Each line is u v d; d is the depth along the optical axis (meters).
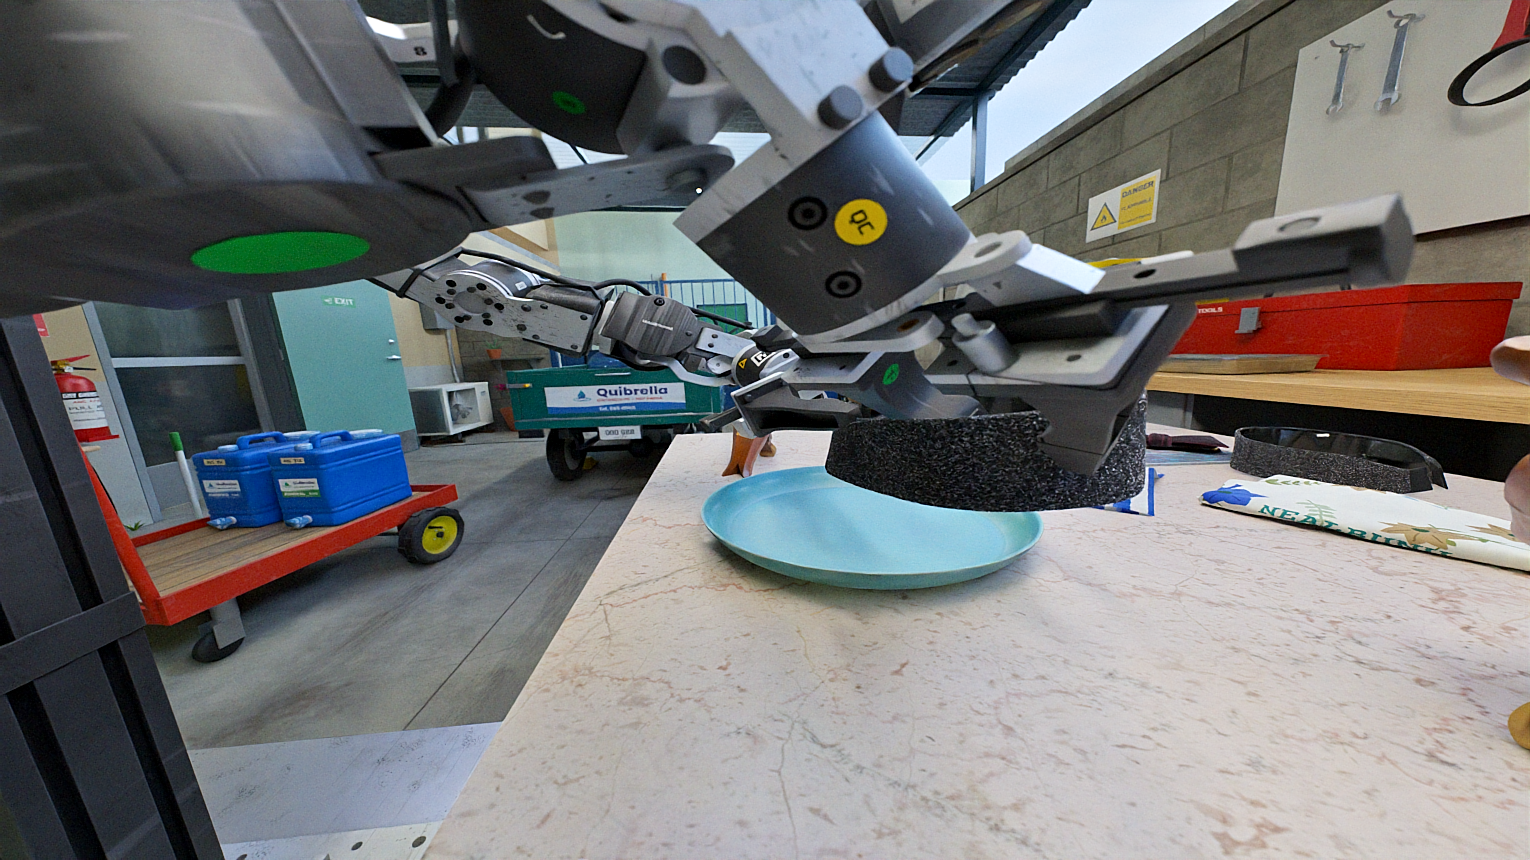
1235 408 0.859
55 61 0.057
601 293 0.395
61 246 0.066
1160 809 0.145
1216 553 0.313
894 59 0.084
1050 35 2.311
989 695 0.194
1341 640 0.221
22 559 0.207
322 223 0.081
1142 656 0.215
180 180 0.061
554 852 0.138
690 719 0.186
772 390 0.321
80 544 0.226
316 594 1.534
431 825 0.374
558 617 1.351
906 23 0.110
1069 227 1.963
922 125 3.218
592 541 1.896
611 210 4.850
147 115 0.059
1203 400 0.854
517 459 3.482
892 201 0.101
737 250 0.111
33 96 0.057
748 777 0.160
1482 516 0.329
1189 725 0.176
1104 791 0.151
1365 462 0.417
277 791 0.417
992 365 0.105
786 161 0.093
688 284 8.368
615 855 0.137
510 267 0.395
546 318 0.374
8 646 0.200
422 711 1.006
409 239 0.101
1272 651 0.215
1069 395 0.098
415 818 0.388
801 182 0.096
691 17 0.077
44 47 0.057
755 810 0.149
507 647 1.219
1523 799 0.144
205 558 1.329
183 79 0.062
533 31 0.082
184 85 0.062
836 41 0.084
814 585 0.289
